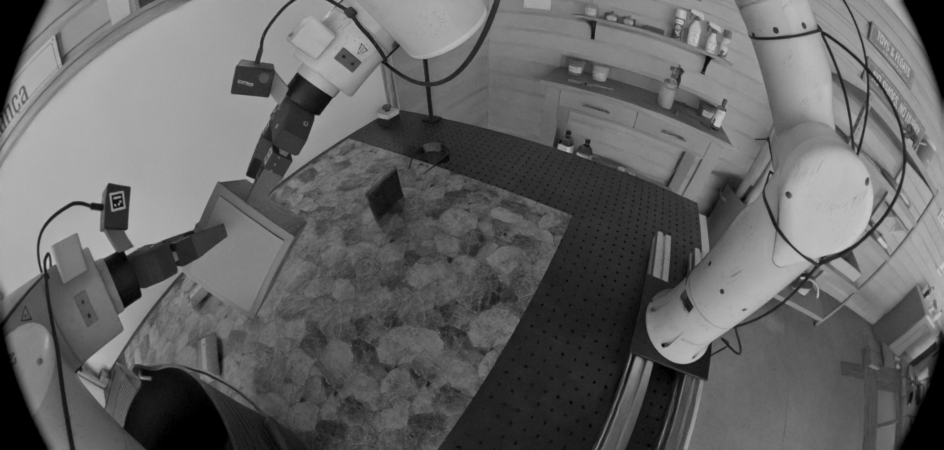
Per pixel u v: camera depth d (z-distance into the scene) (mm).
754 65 852
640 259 564
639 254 574
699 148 1119
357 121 1020
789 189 138
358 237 629
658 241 548
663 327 370
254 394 346
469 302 511
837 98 483
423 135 968
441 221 660
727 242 254
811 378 672
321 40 208
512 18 1551
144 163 347
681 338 335
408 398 382
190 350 374
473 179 772
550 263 574
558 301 506
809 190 117
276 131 238
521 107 2041
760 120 1029
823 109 107
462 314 493
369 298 515
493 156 856
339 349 436
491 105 2165
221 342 408
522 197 716
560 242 609
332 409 356
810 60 91
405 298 517
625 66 1409
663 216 660
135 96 257
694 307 306
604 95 1240
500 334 464
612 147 1854
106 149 220
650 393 358
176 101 380
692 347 326
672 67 1035
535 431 341
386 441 327
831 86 86
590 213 672
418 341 455
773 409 687
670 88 1102
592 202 701
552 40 1538
